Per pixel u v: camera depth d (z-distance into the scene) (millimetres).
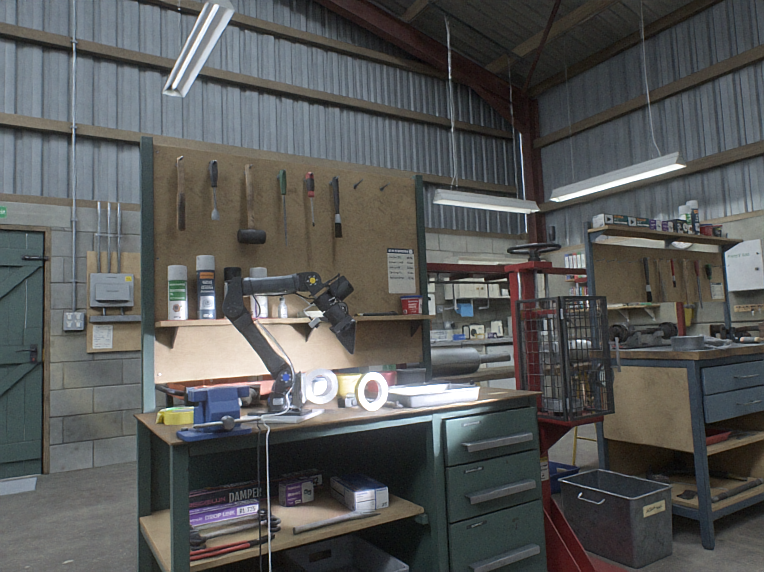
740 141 5556
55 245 4672
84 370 4701
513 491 1891
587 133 7131
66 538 2987
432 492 1798
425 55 6851
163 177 2036
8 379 4419
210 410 1333
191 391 1350
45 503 3668
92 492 3892
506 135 7850
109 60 5219
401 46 6750
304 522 1737
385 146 6842
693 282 3608
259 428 1480
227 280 2047
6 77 4767
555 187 7576
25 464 4444
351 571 2048
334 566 2057
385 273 2514
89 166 5047
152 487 1918
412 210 2627
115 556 2706
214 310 2010
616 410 2899
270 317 2205
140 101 5355
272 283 1683
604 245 3150
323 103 6406
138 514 1859
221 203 2142
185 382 2626
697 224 3522
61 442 4566
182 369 2010
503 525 1898
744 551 2457
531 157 7658
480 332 6789
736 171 5571
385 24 6606
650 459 3215
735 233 5386
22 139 4801
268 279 1682
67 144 4973
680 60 6071
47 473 4496
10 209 4525
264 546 1552
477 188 7494
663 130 6256
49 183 4875
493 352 6415
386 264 2521
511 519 1920
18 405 4455
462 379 3016
